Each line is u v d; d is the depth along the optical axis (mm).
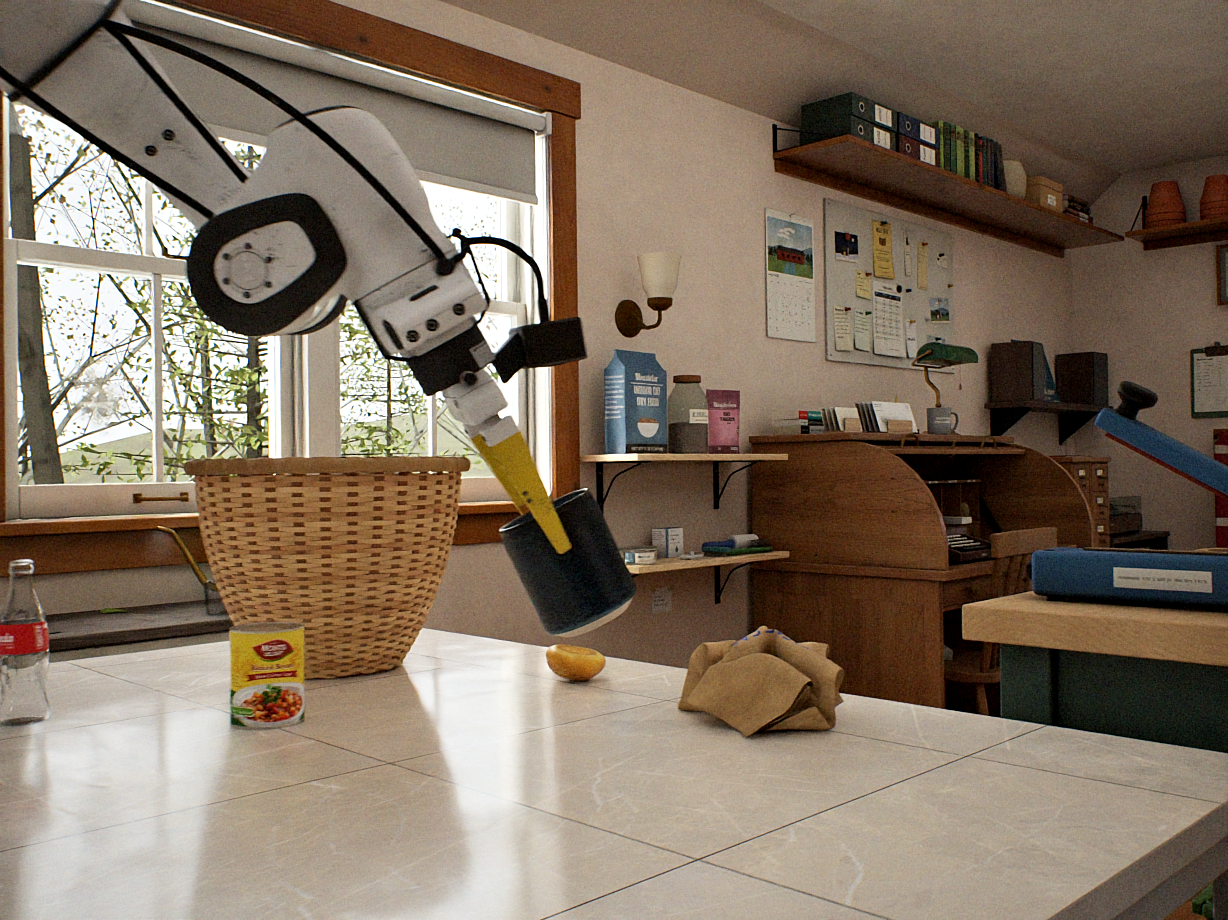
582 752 1058
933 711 1215
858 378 4189
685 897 697
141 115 845
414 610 1486
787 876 731
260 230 770
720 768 995
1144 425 1274
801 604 3528
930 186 4222
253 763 1033
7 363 2168
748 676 1138
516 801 904
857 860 759
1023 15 3496
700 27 3333
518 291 3147
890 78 3967
